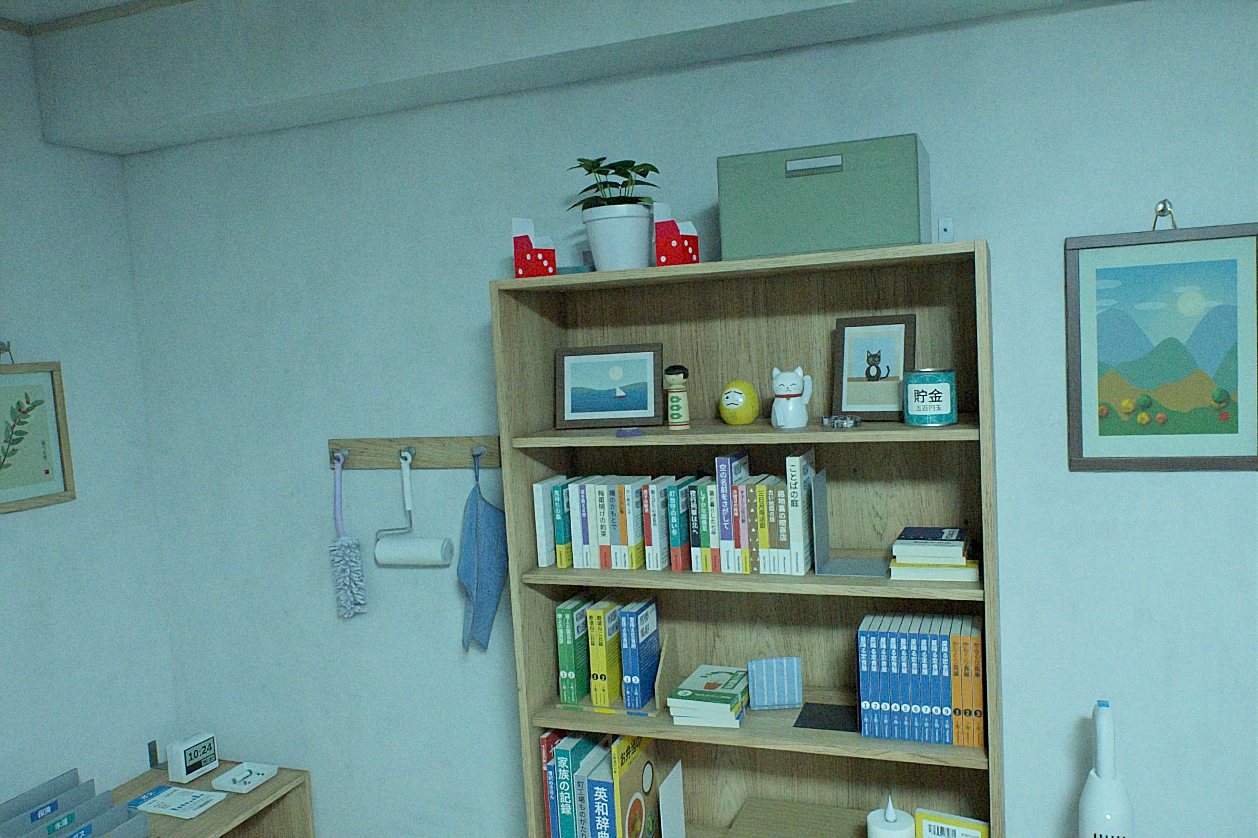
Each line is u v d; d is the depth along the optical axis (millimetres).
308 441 2219
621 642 1761
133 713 2325
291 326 2204
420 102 1994
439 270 2056
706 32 1637
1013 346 1679
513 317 1751
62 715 2152
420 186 2052
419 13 1789
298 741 2318
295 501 2249
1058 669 1706
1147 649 1653
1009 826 1762
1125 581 1655
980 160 1667
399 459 2120
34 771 2087
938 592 1501
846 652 1825
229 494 2315
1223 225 1537
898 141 1449
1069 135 1616
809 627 1845
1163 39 1555
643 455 1927
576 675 1807
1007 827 1764
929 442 1734
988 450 1444
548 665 1848
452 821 2186
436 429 2098
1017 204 1654
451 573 2121
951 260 1626
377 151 2080
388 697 2213
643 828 1850
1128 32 1571
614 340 1924
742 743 1638
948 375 1519
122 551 2307
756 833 1773
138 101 2038
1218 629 1612
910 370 1586
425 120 2032
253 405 2264
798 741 1606
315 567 2248
